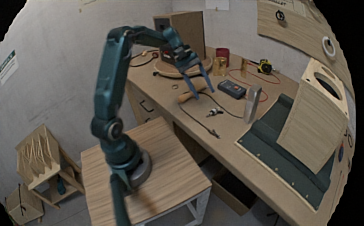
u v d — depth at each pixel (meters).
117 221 0.182
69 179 1.045
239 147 0.424
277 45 0.639
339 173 0.225
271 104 0.541
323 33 0.286
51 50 0.792
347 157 0.227
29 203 0.843
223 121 0.517
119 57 0.313
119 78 0.332
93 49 1.007
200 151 1.159
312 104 0.216
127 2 0.929
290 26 0.479
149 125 0.660
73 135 1.266
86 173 0.519
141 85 0.777
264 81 0.666
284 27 0.517
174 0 1.080
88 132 1.356
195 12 0.615
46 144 0.998
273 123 0.451
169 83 0.748
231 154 0.420
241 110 0.542
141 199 0.431
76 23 0.804
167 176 0.479
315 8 0.199
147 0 1.002
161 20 0.635
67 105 1.101
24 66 0.682
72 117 1.181
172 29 0.439
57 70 0.906
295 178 0.299
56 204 1.093
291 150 0.316
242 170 0.377
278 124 0.444
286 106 0.488
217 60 0.687
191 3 0.967
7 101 0.664
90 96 1.198
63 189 1.122
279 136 0.339
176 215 1.056
